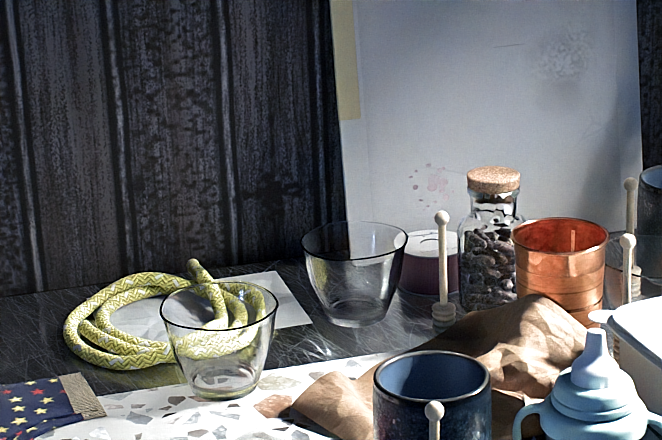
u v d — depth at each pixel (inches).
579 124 61.33
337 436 47.93
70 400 50.32
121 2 57.22
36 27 56.75
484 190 54.15
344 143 59.06
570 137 61.33
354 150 59.20
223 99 59.39
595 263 50.93
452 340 53.07
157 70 58.39
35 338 55.27
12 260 59.33
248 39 58.88
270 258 62.05
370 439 47.26
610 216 62.34
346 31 58.32
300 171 61.15
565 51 60.66
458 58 59.61
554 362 49.95
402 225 60.20
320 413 48.40
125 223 60.08
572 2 60.38
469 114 60.11
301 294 57.99
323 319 55.90
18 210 58.78
